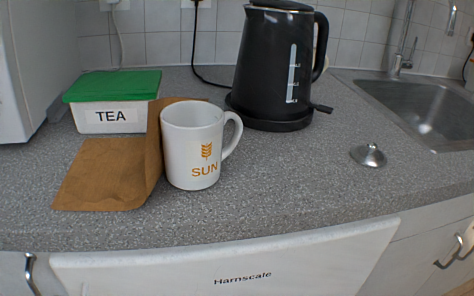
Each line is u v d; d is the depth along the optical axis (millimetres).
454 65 1050
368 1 835
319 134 537
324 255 437
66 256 339
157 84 480
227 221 343
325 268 462
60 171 389
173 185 388
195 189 378
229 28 806
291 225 374
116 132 484
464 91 942
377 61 965
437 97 961
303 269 446
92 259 344
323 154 479
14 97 375
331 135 537
